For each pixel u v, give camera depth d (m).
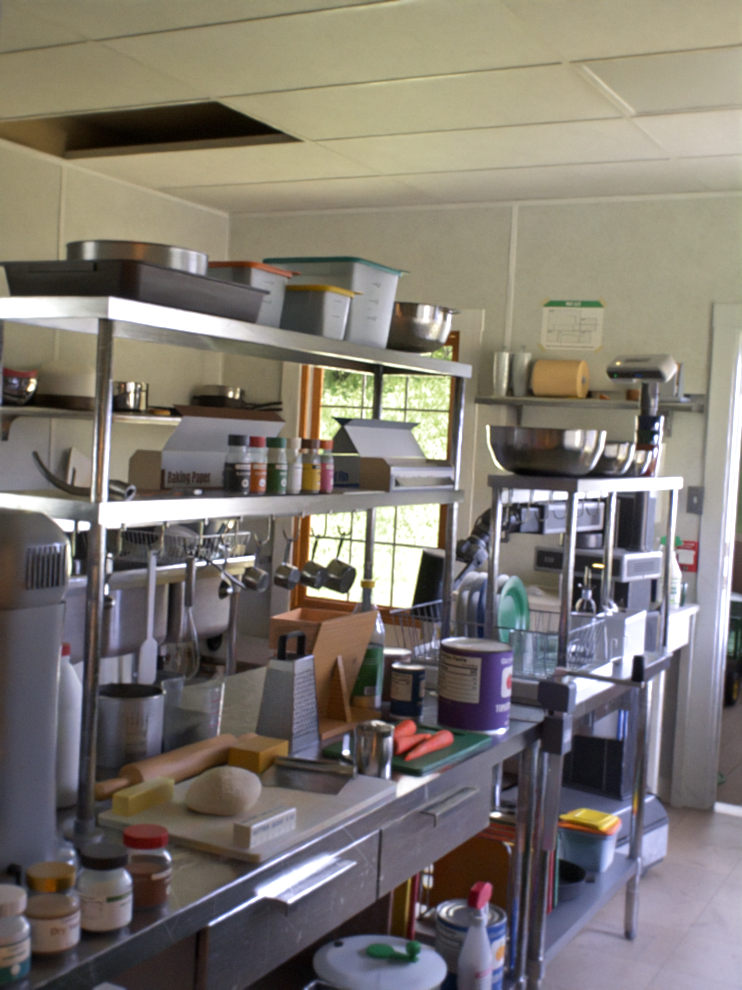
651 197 5.226
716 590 5.108
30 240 5.050
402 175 5.110
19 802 1.519
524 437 2.971
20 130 4.956
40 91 4.110
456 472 2.924
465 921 2.741
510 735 2.596
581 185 5.135
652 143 4.350
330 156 4.846
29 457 5.131
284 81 3.836
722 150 4.412
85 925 1.477
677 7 3.012
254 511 2.144
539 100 3.895
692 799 5.168
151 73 3.827
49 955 1.416
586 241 5.369
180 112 5.034
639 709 3.714
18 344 5.031
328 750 2.359
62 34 3.485
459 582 3.568
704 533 5.129
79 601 4.500
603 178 4.978
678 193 5.173
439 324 2.771
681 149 4.429
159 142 5.593
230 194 5.753
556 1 3.015
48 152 5.104
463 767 2.359
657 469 5.127
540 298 5.474
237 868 1.728
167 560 5.268
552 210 5.441
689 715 5.169
